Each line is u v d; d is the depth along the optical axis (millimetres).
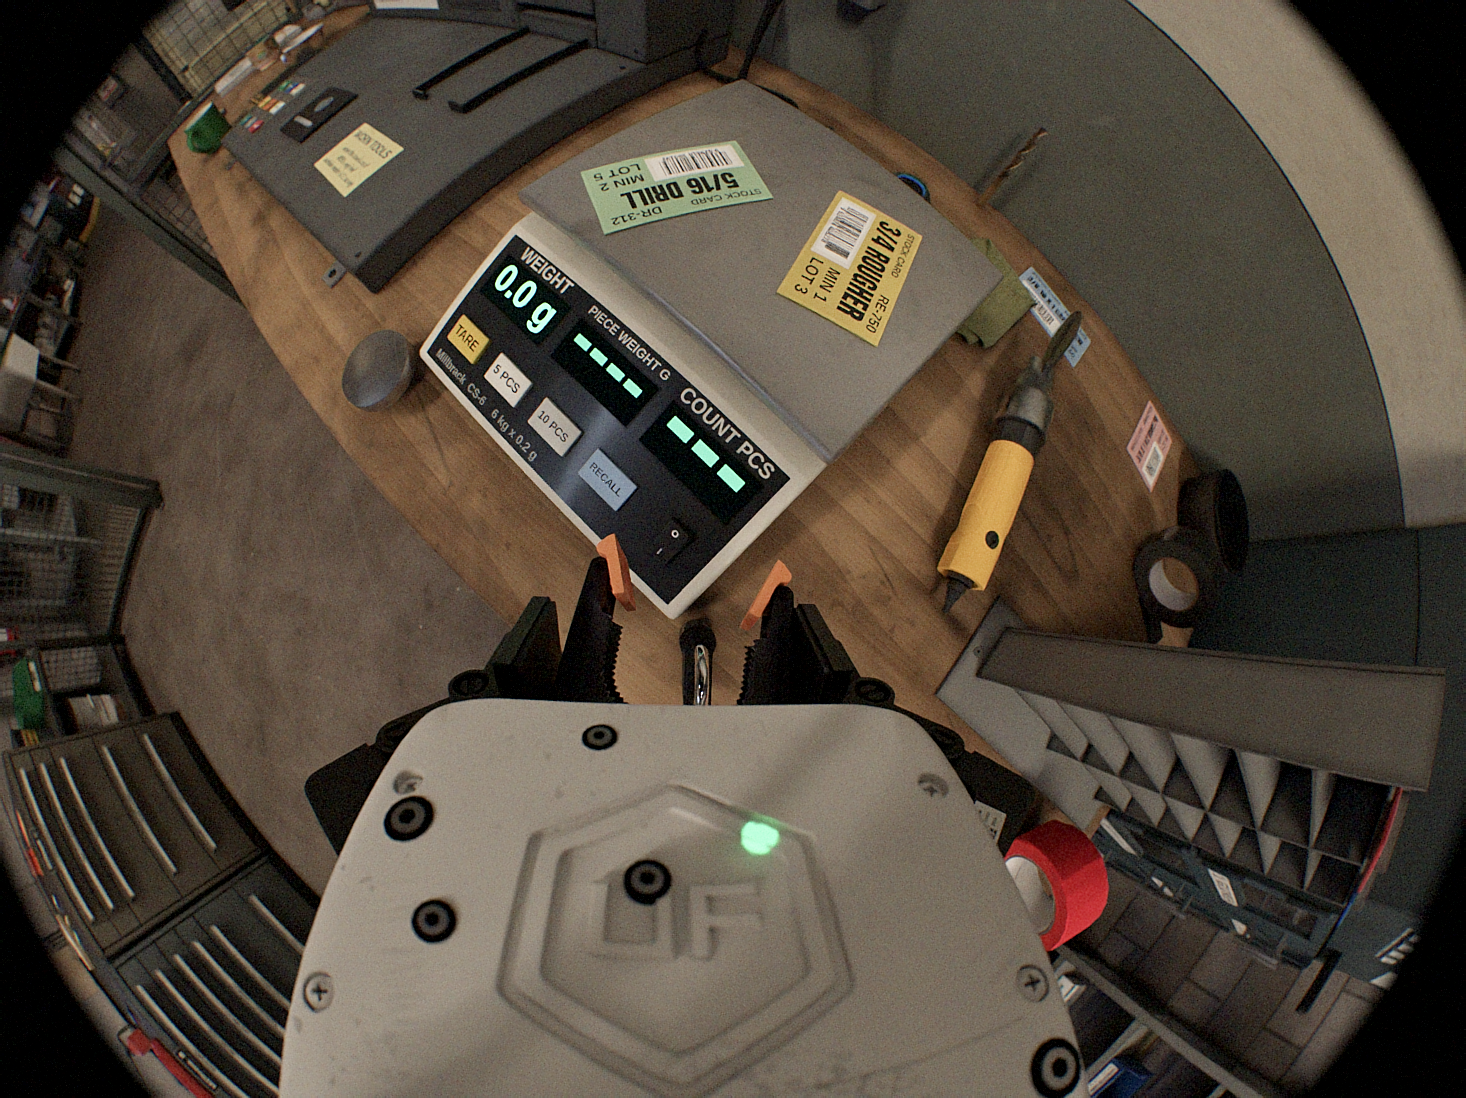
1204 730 126
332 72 235
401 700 1094
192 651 952
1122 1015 606
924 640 324
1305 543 267
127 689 748
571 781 57
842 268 229
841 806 57
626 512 259
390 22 247
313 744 1032
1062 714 284
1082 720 237
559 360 246
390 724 80
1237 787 143
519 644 108
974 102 270
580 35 265
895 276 234
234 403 1030
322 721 1045
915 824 54
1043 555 343
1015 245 366
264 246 262
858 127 352
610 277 238
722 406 243
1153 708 162
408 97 252
